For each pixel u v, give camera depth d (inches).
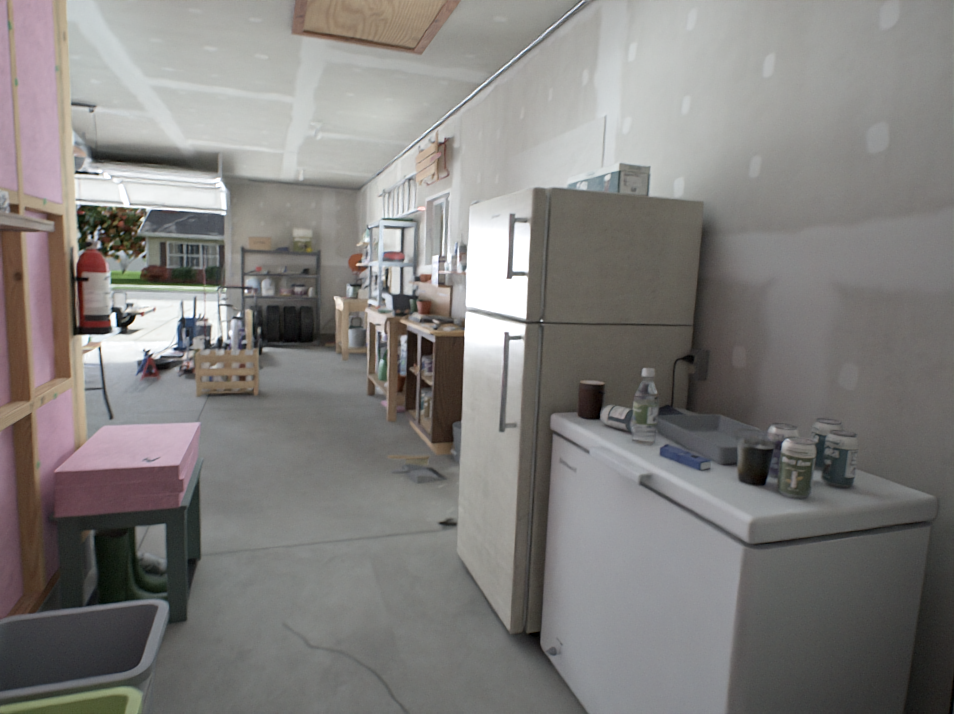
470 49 145.27
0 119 67.05
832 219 67.02
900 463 59.93
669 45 94.05
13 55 70.42
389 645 83.02
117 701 51.67
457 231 200.06
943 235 55.99
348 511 128.11
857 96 64.10
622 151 106.68
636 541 60.47
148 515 83.70
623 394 84.35
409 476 150.47
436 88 177.35
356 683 75.14
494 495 89.41
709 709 50.52
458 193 198.80
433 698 73.08
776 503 49.19
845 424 65.63
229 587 96.12
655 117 97.54
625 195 80.11
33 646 62.12
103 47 154.58
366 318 365.75
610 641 65.19
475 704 72.36
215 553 107.13
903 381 59.60
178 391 238.58
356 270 370.86
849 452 52.88
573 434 72.57
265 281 380.99
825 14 67.73
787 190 72.81
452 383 168.28
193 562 102.64
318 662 78.83
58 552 80.07
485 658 81.09
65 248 88.09
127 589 86.80
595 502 68.05
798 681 49.71
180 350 320.63
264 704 70.89
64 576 80.65
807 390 70.22
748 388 78.89
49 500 81.35
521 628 84.25
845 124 65.45
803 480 49.91
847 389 65.36
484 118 174.61
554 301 78.87
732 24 81.29
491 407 90.44
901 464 59.83
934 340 56.81
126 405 212.33
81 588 81.54
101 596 85.62
